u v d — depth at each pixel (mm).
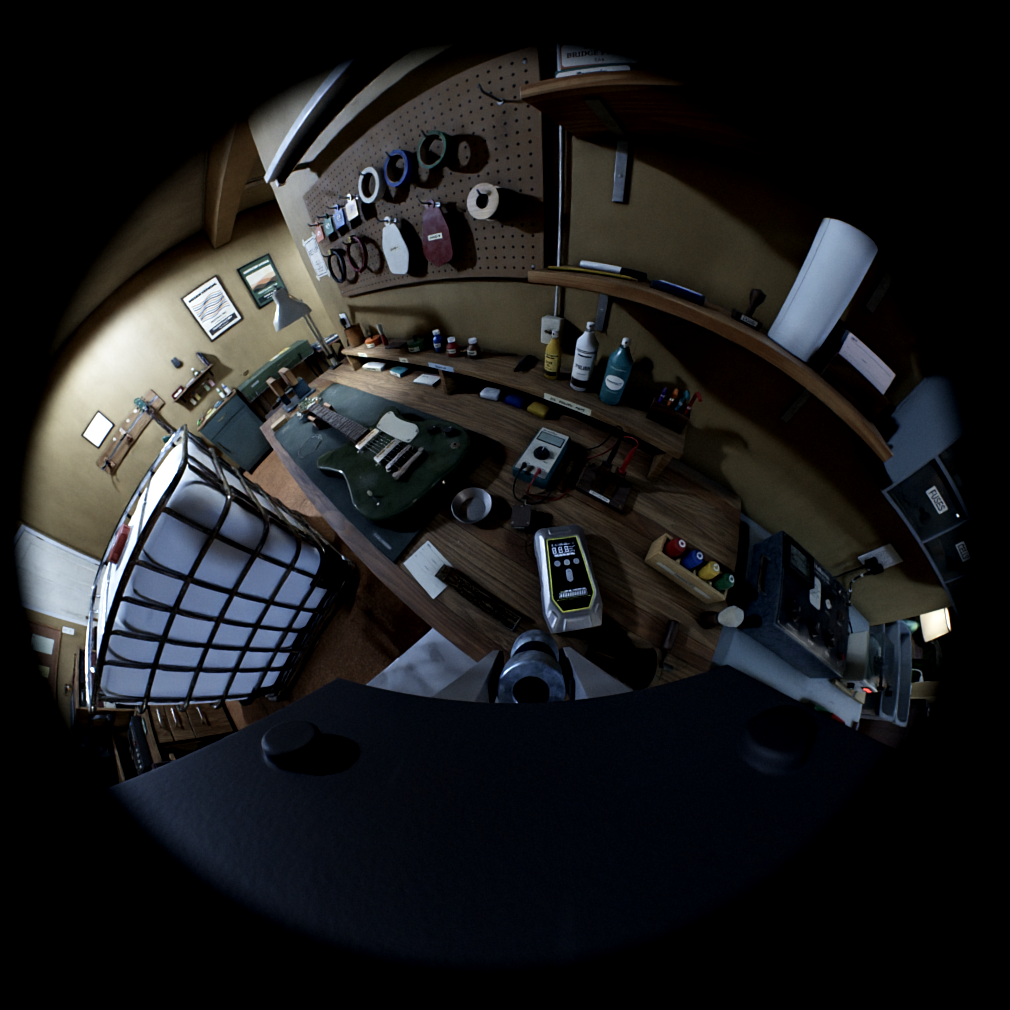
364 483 516
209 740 514
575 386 489
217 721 677
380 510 475
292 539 937
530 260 337
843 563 260
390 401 747
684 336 310
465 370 582
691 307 172
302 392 894
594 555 445
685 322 287
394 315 694
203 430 1329
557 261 320
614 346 427
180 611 395
